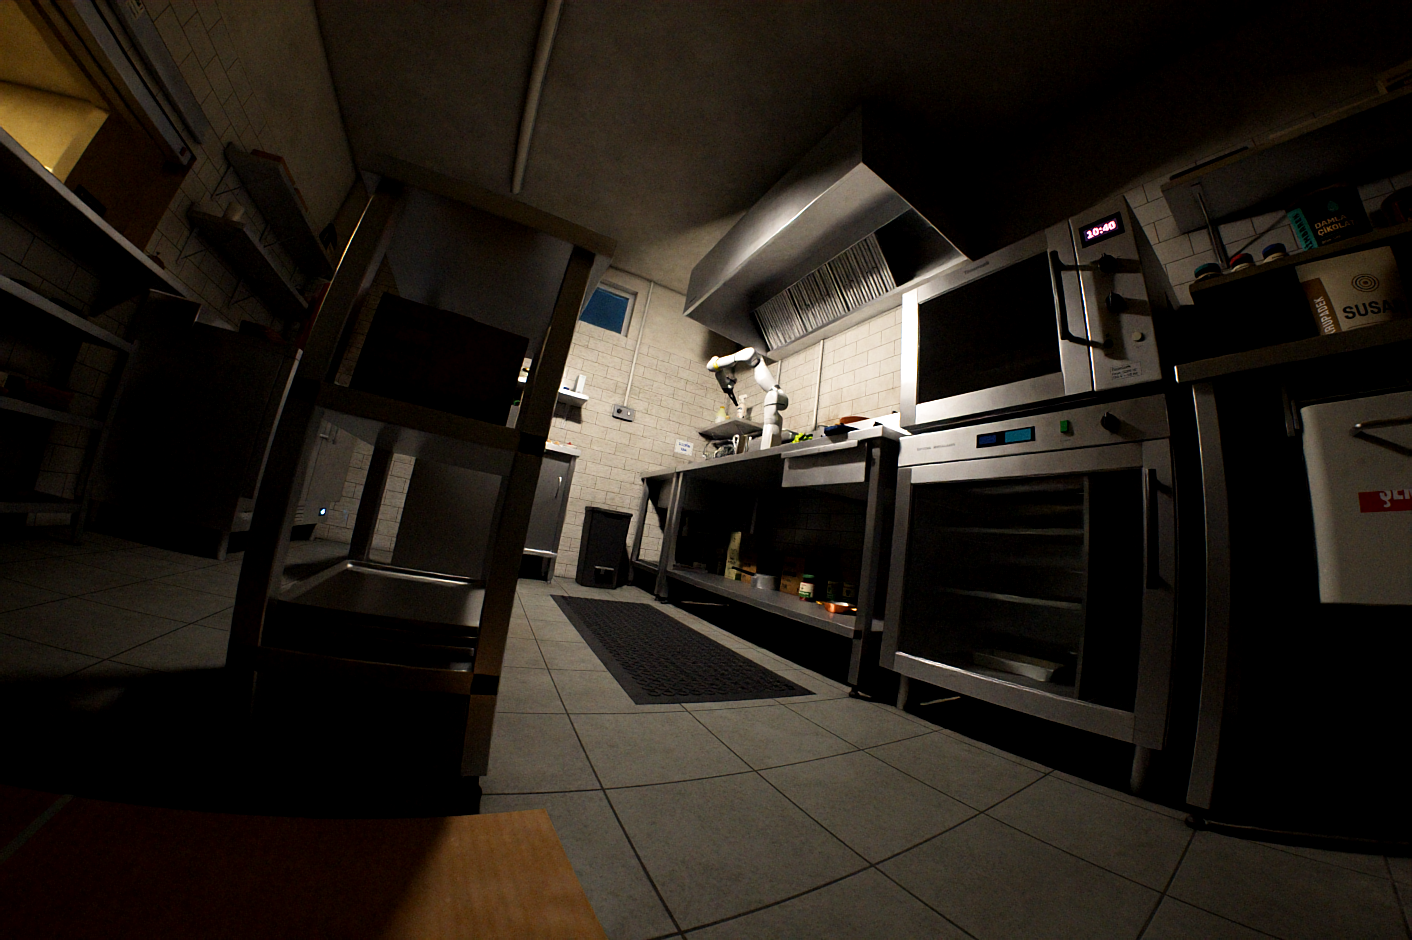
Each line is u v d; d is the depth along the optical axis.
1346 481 0.456
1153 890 0.383
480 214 0.593
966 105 1.716
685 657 1.492
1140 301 0.815
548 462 2.765
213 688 0.543
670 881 0.436
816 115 1.953
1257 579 0.867
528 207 0.617
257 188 1.539
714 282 2.630
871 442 1.483
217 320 1.387
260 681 0.416
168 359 1.194
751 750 0.842
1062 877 0.442
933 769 0.805
